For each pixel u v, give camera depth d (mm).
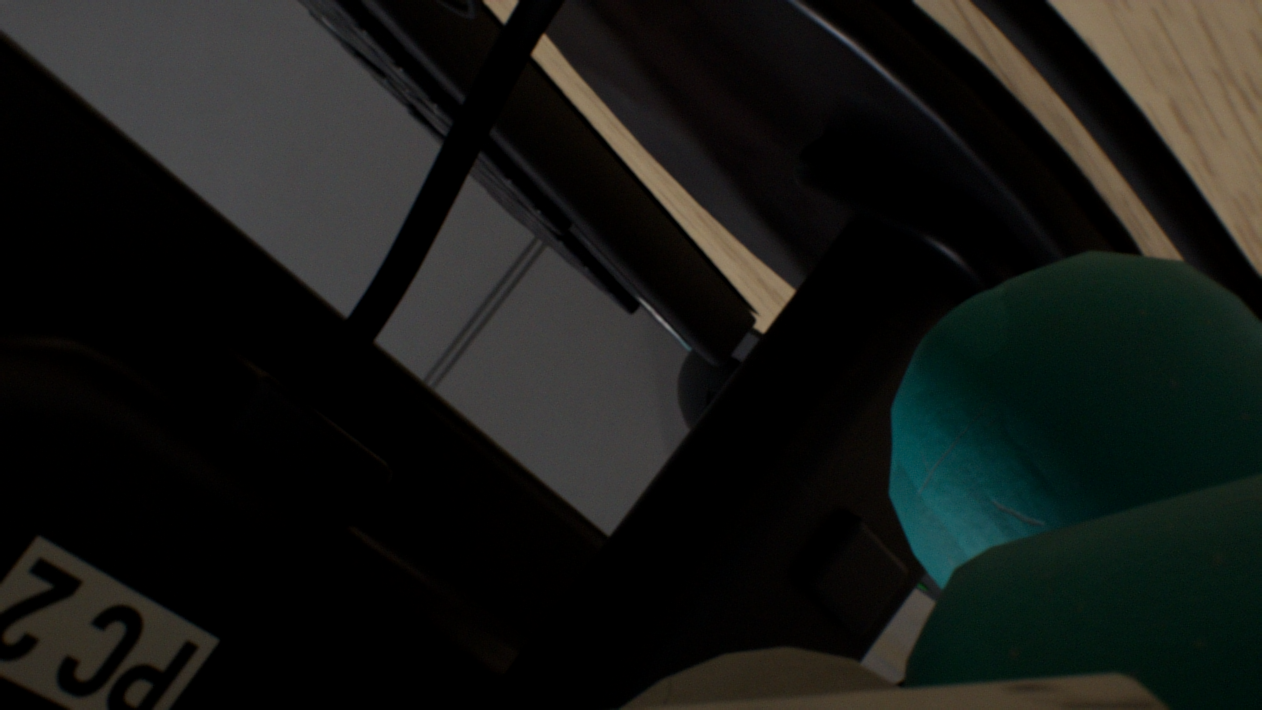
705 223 645
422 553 455
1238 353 91
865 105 366
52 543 343
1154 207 326
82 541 347
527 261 4509
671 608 378
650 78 463
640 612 380
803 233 494
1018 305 94
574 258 712
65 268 363
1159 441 88
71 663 355
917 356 98
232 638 379
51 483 338
